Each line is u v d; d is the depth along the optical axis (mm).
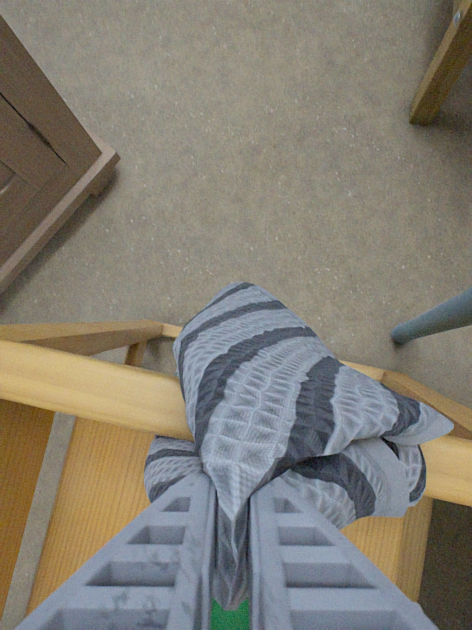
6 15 1108
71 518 421
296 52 1055
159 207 1019
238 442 93
